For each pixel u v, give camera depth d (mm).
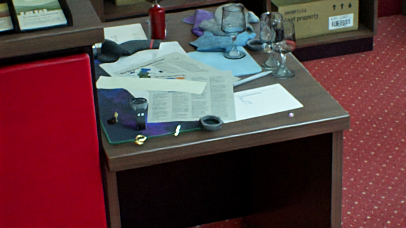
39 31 2117
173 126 2385
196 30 2909
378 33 4861
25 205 2294
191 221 3267
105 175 2353
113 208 2397
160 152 2300
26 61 2168
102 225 2376
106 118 2439
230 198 3273
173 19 3035
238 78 2602
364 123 4011
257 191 3207
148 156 2295
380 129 3958
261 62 2713
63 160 2273
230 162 3214
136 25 3002
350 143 3865
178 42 2868
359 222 3361
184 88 2567
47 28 2131
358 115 4077
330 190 2544
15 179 2258
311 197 2698
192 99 2511
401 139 3875
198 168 3189
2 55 2091
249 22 2969
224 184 3243
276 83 2587
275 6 4485
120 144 2323
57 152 2260
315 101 2482
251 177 3248
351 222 3363
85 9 2225
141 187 3158
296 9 4488
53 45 2115
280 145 2890
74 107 2225
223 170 3219
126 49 2756
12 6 2267
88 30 2123
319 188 2623
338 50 4620
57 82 2188
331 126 2405
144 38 2905
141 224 3217
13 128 2204
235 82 2580
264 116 2420
